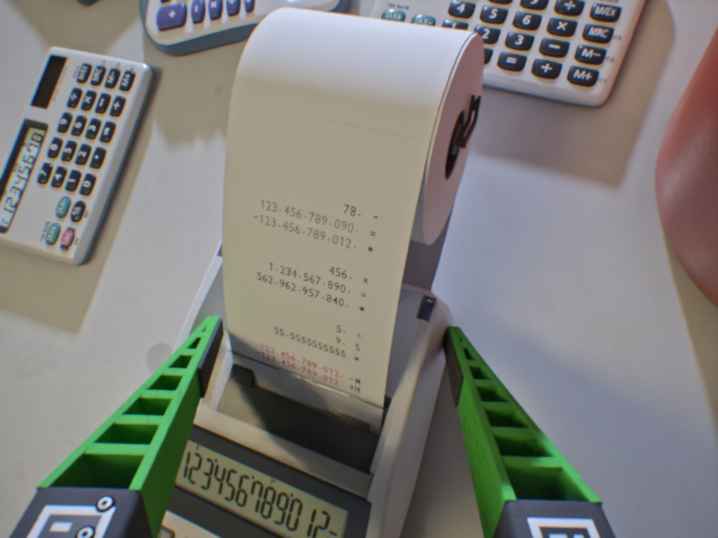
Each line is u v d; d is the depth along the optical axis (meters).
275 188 0.133
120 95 0.241
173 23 0.235
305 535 0.160
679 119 0.151
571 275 0.183
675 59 0.188
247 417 0.168
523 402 0.178
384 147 0.119
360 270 0.131
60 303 0.236
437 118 0.115
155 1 0.242
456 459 0.180
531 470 0.117
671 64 0.188
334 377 0.153
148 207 0.234
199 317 0.173
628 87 0.191
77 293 0.235
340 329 0.142
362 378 0.148
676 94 0.186
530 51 0.194
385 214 0.123
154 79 0.247
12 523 0.219
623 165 0.186
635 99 0.189
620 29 0.187
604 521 0.104
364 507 0.149
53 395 0.227
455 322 0.189
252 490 0.164
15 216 0.242
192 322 0.172
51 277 0.240
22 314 0.240
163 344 0.218
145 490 0.106
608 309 0.177
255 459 0.160
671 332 0.171
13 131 0.265
